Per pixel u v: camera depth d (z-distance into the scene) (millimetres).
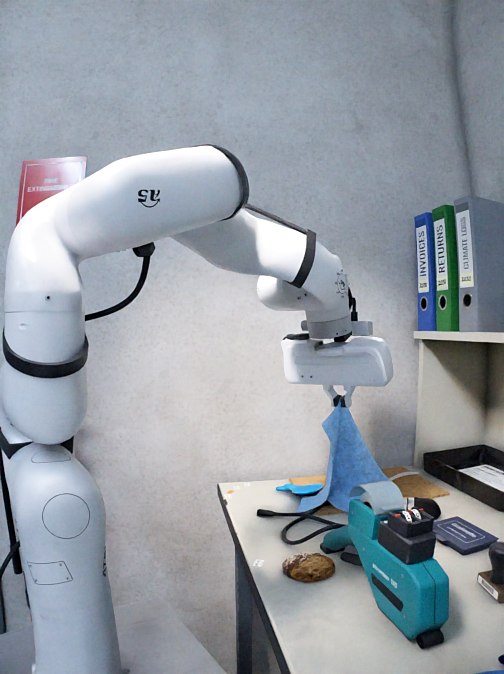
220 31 988
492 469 947
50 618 388
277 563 609
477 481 784
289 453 1049
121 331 977
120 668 444
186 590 1017
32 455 433
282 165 1027
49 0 912
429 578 404
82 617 396
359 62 1055
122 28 945
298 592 525
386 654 387
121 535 987
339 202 1053
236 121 1005
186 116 984
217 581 1029
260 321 1028
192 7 973
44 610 389
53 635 388
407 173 1083
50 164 930
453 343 1040
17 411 389
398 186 1079
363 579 547
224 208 464
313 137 1038
